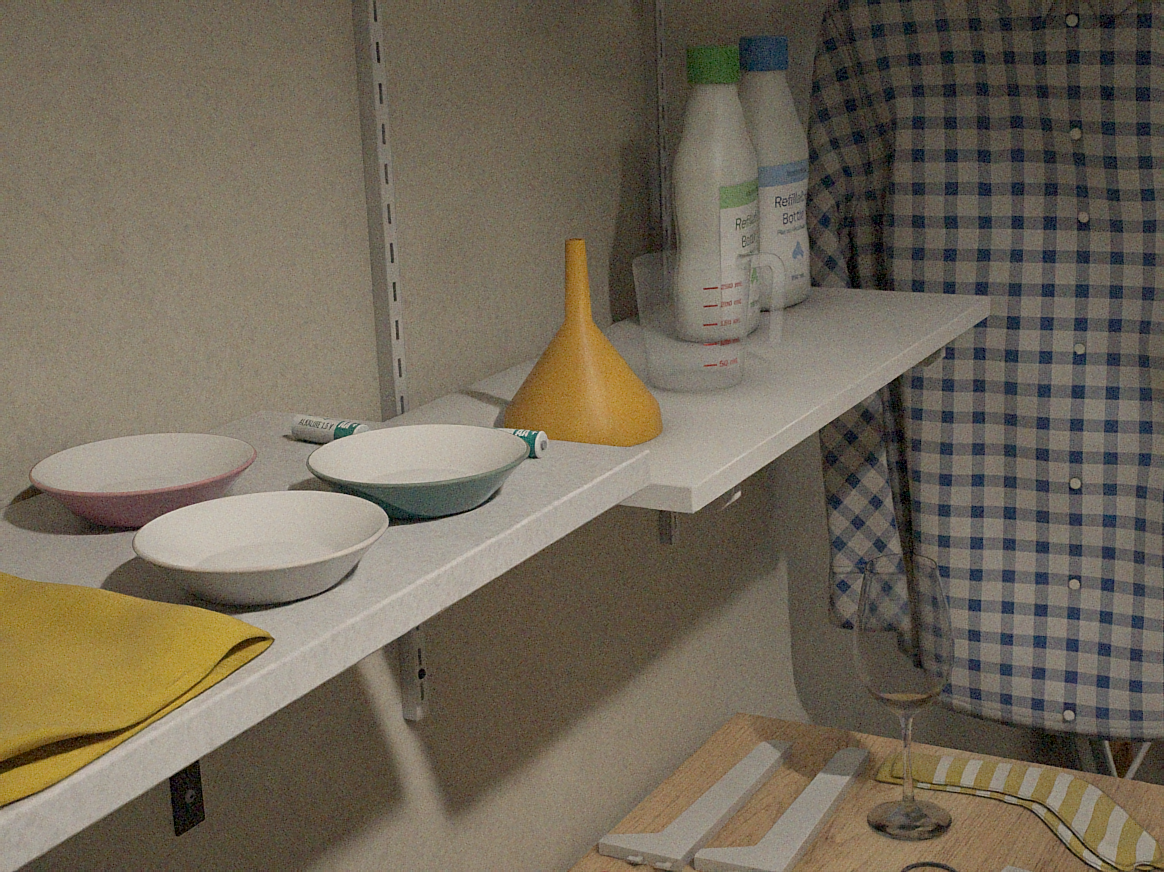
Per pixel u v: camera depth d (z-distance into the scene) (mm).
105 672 668
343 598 764
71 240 942
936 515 1703
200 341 1038
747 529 1776
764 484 1805
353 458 914
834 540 1762
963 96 1630
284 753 1142
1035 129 1609
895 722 2248
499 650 1369
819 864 1464
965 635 1719
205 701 664
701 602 1693
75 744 623
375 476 911
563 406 1092
